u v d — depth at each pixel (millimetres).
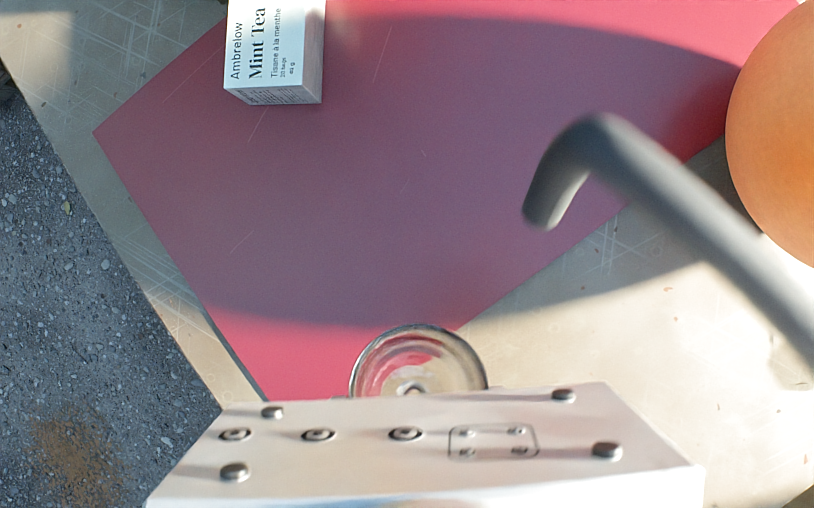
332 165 545
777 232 397
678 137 512
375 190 541
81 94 576
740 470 511
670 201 50
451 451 120
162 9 565
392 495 103
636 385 521
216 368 563
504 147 528
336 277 546
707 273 513
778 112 352
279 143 550
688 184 51
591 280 525
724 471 513
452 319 535
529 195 71
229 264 557
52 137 580
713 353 514
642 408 521
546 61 523
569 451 116
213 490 106
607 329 524
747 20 503
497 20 527
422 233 537
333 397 227
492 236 530
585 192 521
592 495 102
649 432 121
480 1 529
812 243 363
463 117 532
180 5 563
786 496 507
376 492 104
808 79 329
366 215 542
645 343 520
